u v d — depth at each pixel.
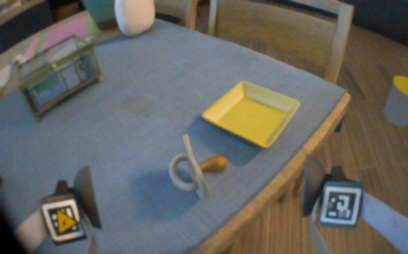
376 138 1.159
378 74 1.735
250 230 0.824
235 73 0.366
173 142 0.254
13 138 0.248
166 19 2.426
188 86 0.342
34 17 1.349
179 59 0.414
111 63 0.424
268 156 0.232
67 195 0.078
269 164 0.224
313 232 0.068
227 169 0.222
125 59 0.432
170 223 0.174
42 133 0.262
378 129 1.216
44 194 0.181
